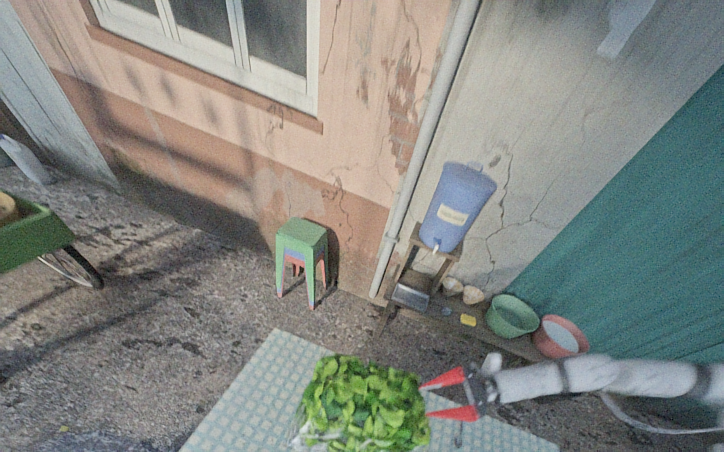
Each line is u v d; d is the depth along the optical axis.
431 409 0.783
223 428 0.616
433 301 1.506
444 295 1.565
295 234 1.445
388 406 0.491
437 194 1.088
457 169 1.017
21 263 0.918
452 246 1.233
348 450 0.521
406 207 1.336
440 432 0.747
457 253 1.281
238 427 0.625
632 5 0.722
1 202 0.936
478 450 0.743
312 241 1.445
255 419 0.645
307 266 1.543
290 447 0.628
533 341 1.497
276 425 0.649
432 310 1.458
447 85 0.930
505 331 1.408
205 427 0.608
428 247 1.256
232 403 0.654
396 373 0.562
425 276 1.632
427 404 0.790
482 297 1.535
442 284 1.520
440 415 0.506
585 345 1.419
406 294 1.477
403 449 0.501
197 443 0.586
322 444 0.649
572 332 1.500
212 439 0.597
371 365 0.540
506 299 1.520
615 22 0.751
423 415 0.520
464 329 1.432
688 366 0.393
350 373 0.533
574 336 1.493
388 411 0.475
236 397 0.665
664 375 0.395
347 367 0.549
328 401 0.467
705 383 0.380
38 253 0.950
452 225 1.123
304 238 1.442
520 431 0.815
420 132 1.063
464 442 0.747
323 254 1.663
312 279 1.614
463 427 0.774
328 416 0.466
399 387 0.540
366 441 0.484
